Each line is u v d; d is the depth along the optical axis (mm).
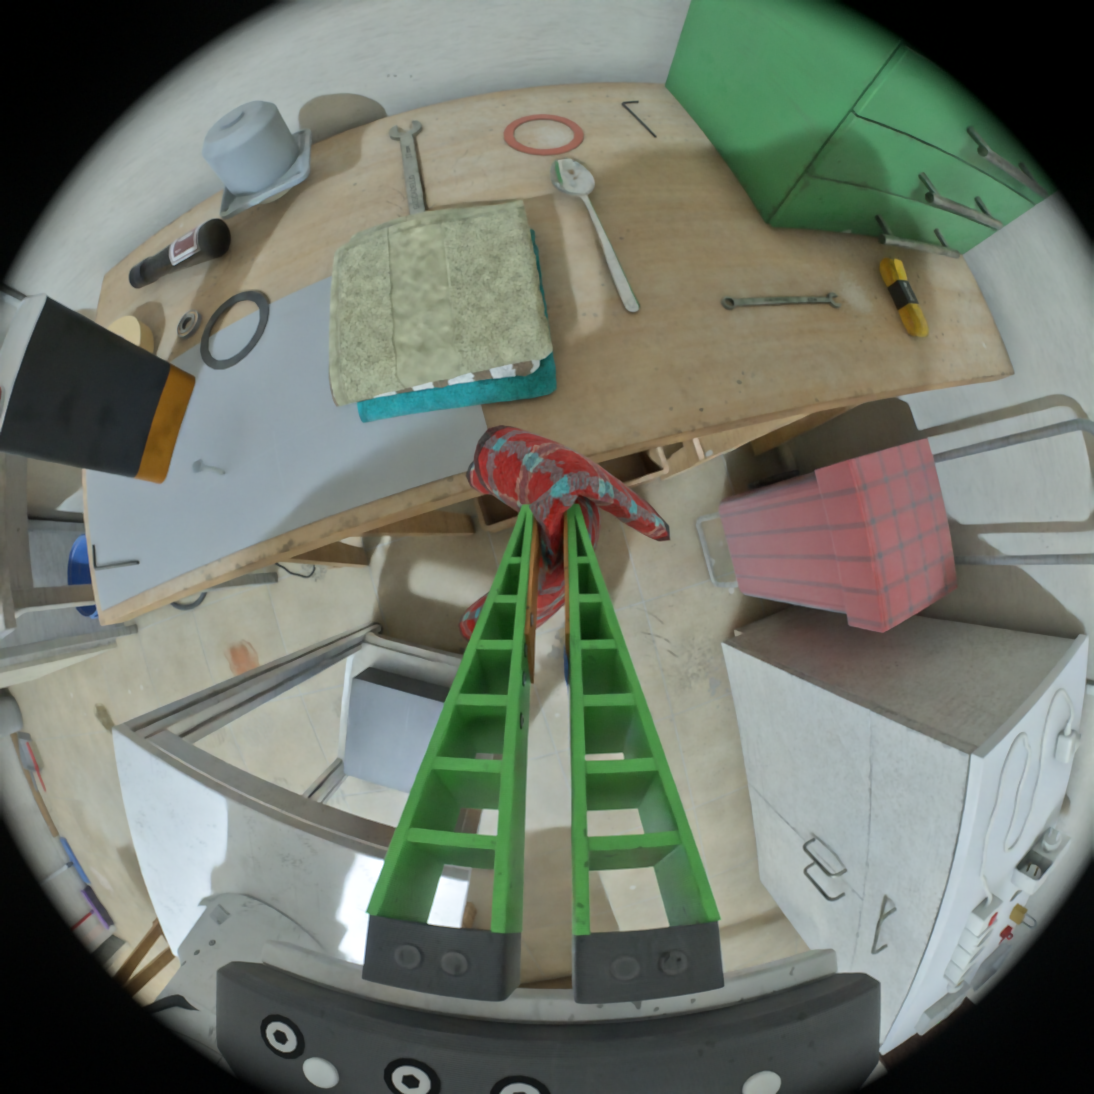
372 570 1089
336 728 1077
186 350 296
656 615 1128
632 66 310
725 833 1137
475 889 1092
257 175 228
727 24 180
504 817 65
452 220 263
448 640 1098
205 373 296
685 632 1133
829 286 332
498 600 107
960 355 344
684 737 1130
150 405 247
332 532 305
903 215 281
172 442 288
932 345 340
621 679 93
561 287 317
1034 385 339
